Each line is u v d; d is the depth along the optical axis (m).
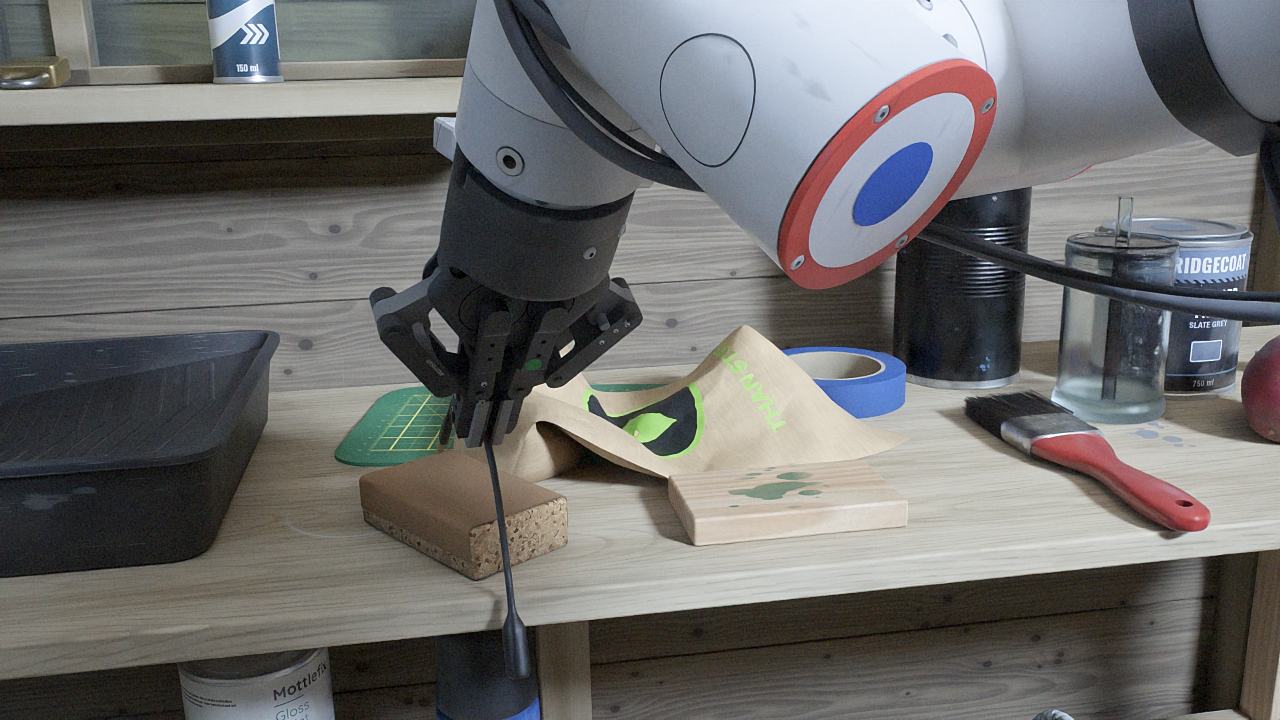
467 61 0.425
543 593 0.558
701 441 0.740
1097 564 0.609
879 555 0.590
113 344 0.813
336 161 0.917
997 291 0.856
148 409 0.711
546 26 0.374
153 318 0.923
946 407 0.831
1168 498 0.616
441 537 0.582
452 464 0.651
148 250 0.909
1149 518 0.618
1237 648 1.146
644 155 0.437
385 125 0.874
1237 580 1.139
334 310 0.947
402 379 0.971
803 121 0.302
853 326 1.030
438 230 0.945
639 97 0.348
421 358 0.509
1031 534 0.611
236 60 0.789
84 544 0.585
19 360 0.804
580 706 1.028
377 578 0.576
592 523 0.638
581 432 0.662
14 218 0.886
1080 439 0.710
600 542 0.613
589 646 1.016
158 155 0.893
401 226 0.939
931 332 0.872
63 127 0.835
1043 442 0.713
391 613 0.546
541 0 0.375
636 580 0.568
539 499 0.597
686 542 0.611
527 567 0.585
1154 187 1.048
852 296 1.023
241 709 0.808
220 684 0.804
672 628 1.075
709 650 1.088
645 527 0.631
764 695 1.110
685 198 0.974
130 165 0.892
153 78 0.850
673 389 0.846
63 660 0.524
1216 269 0.811
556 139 0.411
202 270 0.920
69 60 0.837
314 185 0.919
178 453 0.572
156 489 0.580
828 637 1.107
